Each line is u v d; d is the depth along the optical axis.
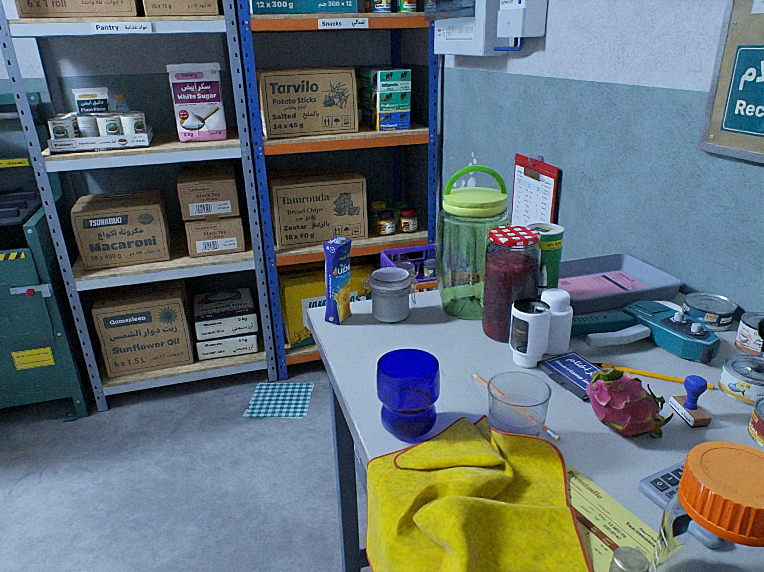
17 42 2.187
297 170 2.490
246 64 1.982
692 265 1.148
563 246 1.579
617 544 0.602
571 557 0.584
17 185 2.370
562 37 1.457
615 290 1.182
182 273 2.198
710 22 1.032
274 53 2.456
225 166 2.393
